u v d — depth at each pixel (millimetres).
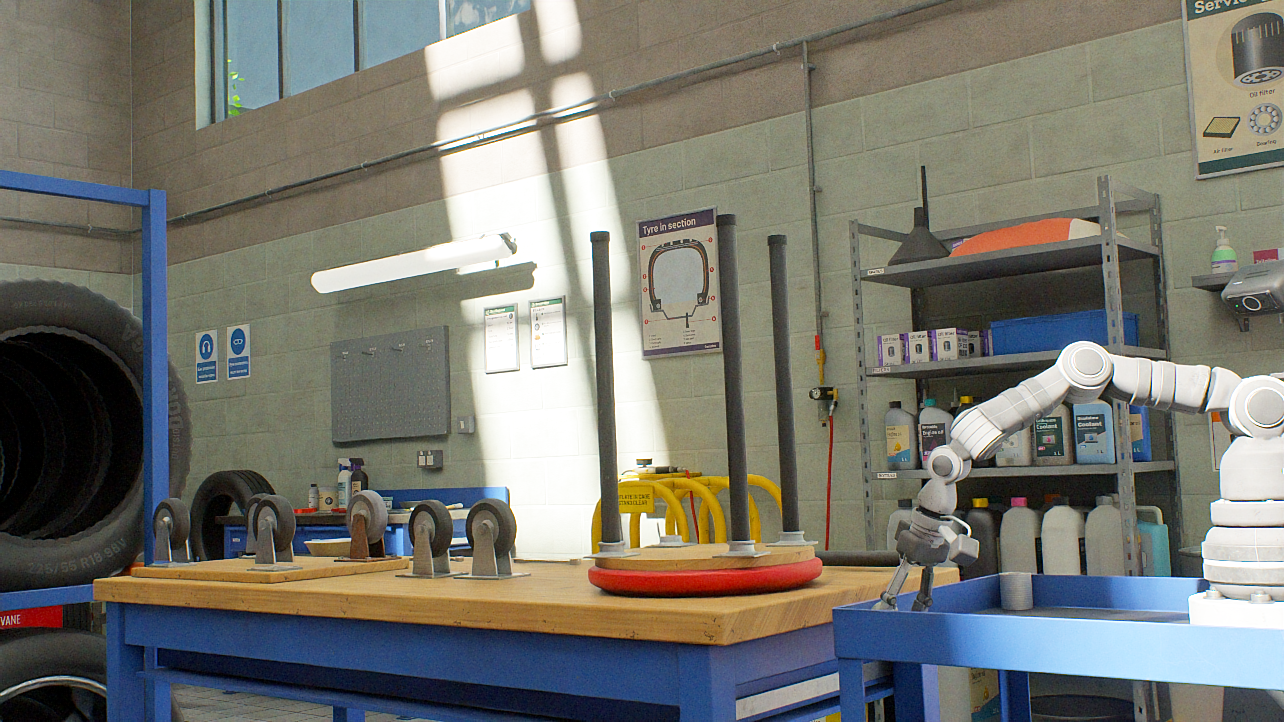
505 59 6398
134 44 8756
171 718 3005
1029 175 4620
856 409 5039
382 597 1915
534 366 6168
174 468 3036
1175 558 4227
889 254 4971
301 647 2072
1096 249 4081
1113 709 4286
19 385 3276
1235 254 4073
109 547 2898
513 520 2124
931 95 4882
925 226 4520
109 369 3170
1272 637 1201
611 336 1812
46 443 3307
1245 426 1413
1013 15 4682
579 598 1735
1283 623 1342
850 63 5117
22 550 2760
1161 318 4303
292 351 7455
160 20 8548
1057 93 4565
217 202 8022
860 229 4601
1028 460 4178
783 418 1885
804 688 1787
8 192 8079
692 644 1554
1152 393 1437
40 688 2871
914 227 4520
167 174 8416
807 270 5210
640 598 1703
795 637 1694
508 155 6357
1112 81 4440
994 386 4674
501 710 1894
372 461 6945
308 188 7415
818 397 5042
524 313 6242
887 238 4744
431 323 6678
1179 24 4303
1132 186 4131
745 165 5428
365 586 2062
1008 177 4671
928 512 1454
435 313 6661
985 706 4359
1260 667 1207
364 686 2054
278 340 7546
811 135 5167
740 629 1538
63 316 2883
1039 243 4126
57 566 2803
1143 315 4342
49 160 8293
